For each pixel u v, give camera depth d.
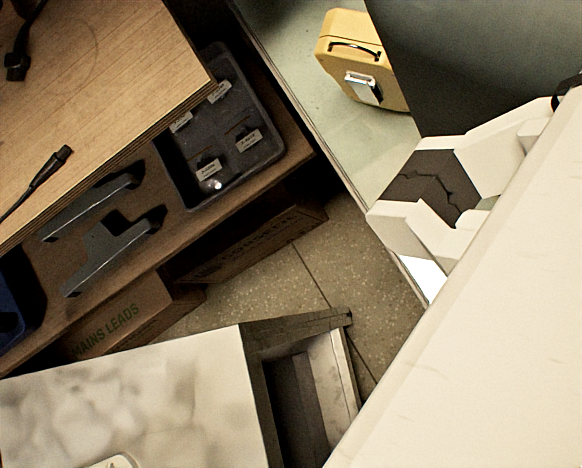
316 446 1.077
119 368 0.759
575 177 0.107
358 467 0.092
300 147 0.849
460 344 0.097
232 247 1.152
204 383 0.720
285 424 1.076
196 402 0.721
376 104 0.503
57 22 0.553
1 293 0.989
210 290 1.420
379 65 0.394
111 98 0.526
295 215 1.165
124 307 1.294
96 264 0.903
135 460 0.740
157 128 0.519
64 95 0.542
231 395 0.708
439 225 0.135
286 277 1.364
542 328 0.090
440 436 0.087
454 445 0.085
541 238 0.102
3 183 0.555
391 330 1.280
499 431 0.082
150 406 0.740
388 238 0.163
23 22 0.559
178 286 1.322
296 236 1.334
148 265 0.909
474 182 0.159
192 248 1.166
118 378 0.758
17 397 0.804
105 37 0.534
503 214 0.113
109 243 0.899
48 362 1.343
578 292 0.090
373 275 1.302
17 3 0.562
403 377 0.099
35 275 0.973
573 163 0.110
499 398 0.086
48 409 0.787
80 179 0.528
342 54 0.401
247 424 0.699
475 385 0.090
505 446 0.080
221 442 0.707
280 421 1.079
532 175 0.115
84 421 0.768
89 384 0.770
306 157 0.847
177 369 0.733
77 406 0.773
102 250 0.902
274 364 1.092
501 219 0.112
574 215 0.101
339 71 0.438
